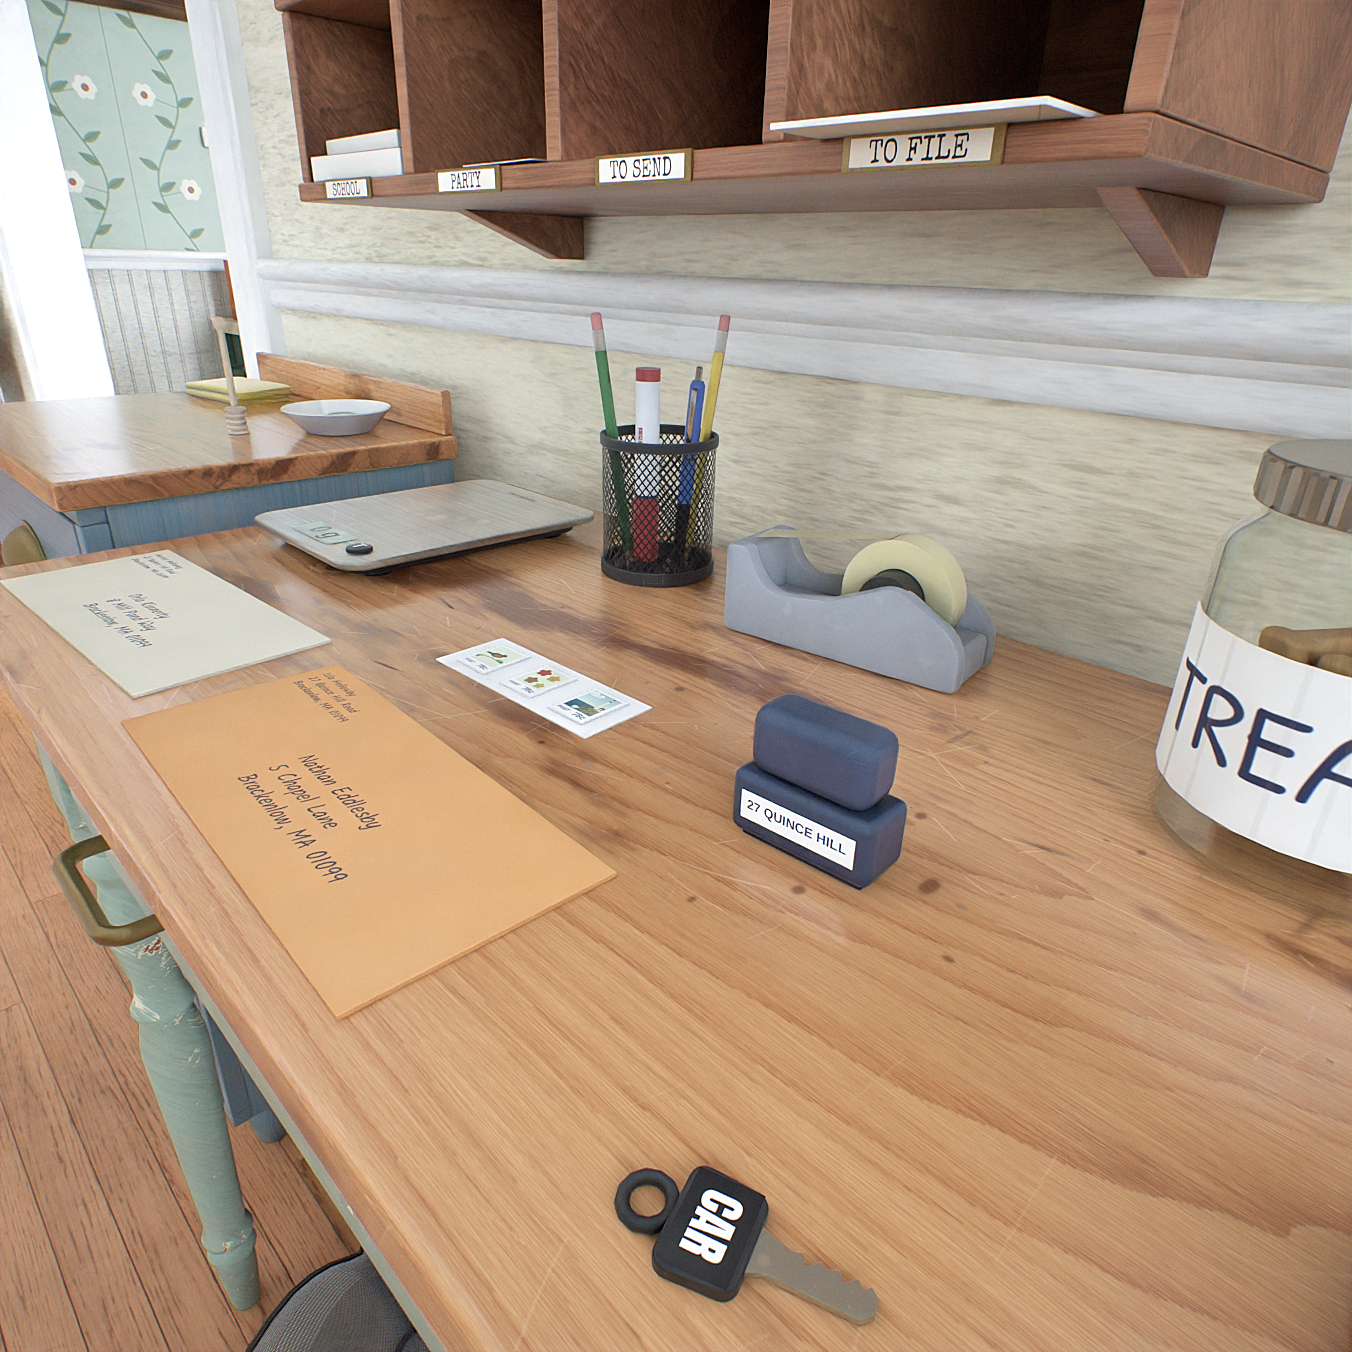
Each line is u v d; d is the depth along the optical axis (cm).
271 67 107.0
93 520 73.6
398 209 96.0
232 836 33.9
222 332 86.8
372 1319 76.3
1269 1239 21.0
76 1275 93.9
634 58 46.9
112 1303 91.5
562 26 43.6
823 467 65.7
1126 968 29.1
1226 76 29.5
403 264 94.9
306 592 59.1
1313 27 33.6
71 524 74.8
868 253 58.5
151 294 307.3
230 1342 88.6
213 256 314.8
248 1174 104.7
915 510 61.3
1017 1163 22.6
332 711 43.4
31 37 208.4
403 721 42.6
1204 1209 21.6
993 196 43.0
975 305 51.9
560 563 66.2
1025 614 57.6
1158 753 36.8
